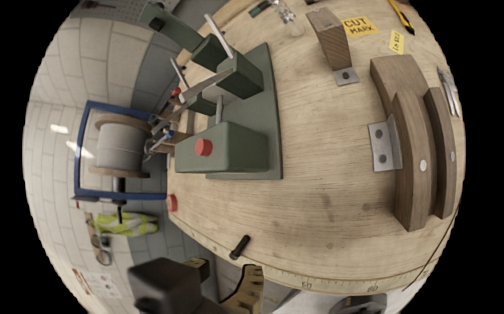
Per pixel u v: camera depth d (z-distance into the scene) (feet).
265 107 0.636
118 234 2.420
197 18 1.092
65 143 1.537
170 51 1.556
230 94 0.723
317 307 0.502
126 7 0.488
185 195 1.169
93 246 1.651
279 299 2.803
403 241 0.164
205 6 0.934
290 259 0.473
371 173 0.331
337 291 0.274
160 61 1.704
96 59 0.989
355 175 0.372
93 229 1.903
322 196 0.446
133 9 0.580
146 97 2.653
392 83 0.213
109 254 2.042
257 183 0.656
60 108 1.206
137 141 2.336
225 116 0.835
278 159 0.561
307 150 0.512
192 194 1.077
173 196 1.324
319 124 0.486
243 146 0.473
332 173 0.433
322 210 0.435
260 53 0.701
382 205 0.279
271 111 0.611
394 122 0.226
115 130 1.887
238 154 0.450
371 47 0.297
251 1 0.873
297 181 0.524
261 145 0.557
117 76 1.653
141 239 3.198
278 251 0.520
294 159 0.546
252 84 0.597
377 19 0.209
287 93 0.597
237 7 0.956
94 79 1.378
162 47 1.432
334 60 0.375
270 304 2.926
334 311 0.338
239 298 0.171
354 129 0.389
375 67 0.252
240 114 0.746
